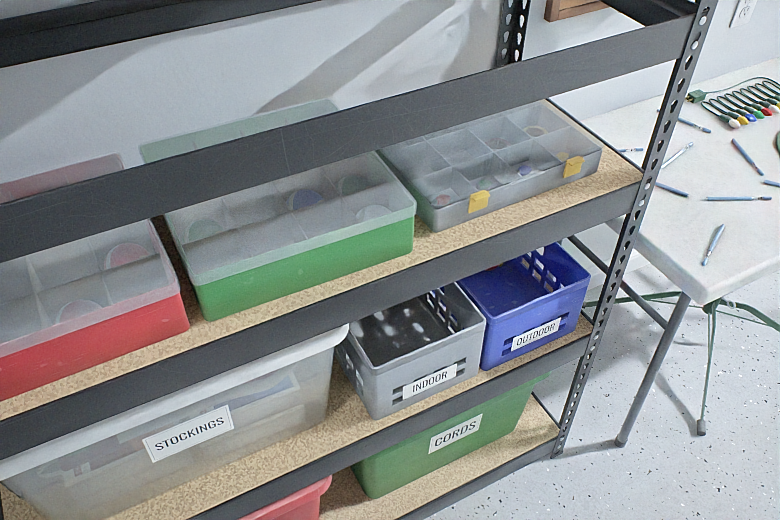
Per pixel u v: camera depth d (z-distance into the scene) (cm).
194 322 96.0
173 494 121.8
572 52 90.9
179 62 113.7
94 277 91.5
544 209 114.3
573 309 142.7
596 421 192.6
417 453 157.5
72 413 88.5
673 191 148.2
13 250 70.0
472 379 140.2
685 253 134.6
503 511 173.4
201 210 103.3
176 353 92.1
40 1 98.1
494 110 90.7
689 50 102.2
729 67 190.1
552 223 114.0
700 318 220.5
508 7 138.2
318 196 106.4
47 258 95.5
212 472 125.0
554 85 93.2
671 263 133.2
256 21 115.6
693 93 174.7
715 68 187.2
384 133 84.0
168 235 109.1
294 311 97.5
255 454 127.6
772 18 185.3
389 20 128.0
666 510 173.9
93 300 93.8
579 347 149.4
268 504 132.1
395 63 134.8
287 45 121.2
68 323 83.7
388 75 135.8
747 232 139.2
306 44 122.8
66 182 105.6
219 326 95.5
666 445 187.2
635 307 223.8
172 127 120.5
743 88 179.2
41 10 98.9
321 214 103.8
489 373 141.3
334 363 142.9
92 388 87.9
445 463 170.9
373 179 112.5
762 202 146.2
